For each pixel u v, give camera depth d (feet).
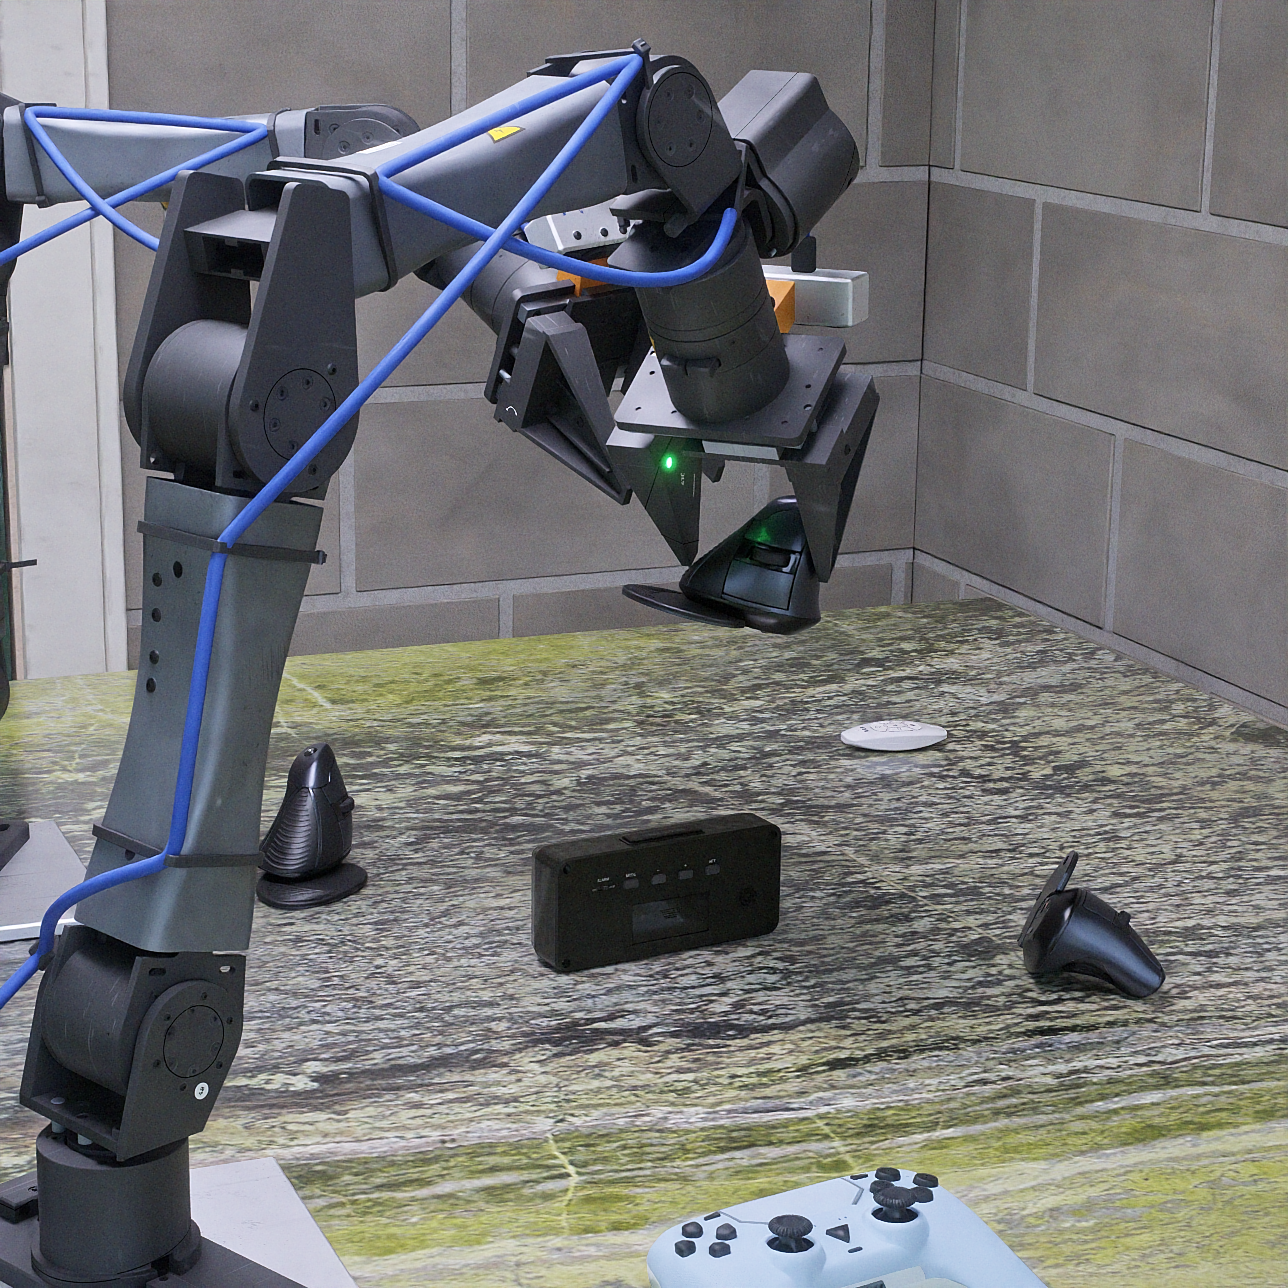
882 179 8.879
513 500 8.652
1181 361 7.706
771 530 4.750
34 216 7.819
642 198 4.362
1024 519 8.563
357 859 5.832
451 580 8.637
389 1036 4.911
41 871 5.633
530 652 7.500
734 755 6.599
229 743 3.793
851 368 8.999
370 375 3.718
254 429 3.699
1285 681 7.393
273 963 5.245
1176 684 7.275
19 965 5.217
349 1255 4.105
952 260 8.857
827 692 7.151
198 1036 3.827
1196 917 5.561
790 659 7.467
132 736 3.879
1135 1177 4.399
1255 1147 4.514
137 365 3.828
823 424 4.581
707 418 4.544
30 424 7.956
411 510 8.531
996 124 8.522
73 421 8.001
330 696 7.049
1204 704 7.091
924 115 8.871
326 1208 4.253
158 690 3.848
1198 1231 4.219
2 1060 4.784
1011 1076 4.779
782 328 4.678
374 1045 4.871
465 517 8.604
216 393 3.704
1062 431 8.313
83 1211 3.828
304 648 8.498
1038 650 7.597
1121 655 8.121
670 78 4.153
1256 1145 4.521
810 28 8.646
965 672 7.362
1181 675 7.859
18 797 6.208
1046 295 8.336
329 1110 4.603
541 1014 5.020
